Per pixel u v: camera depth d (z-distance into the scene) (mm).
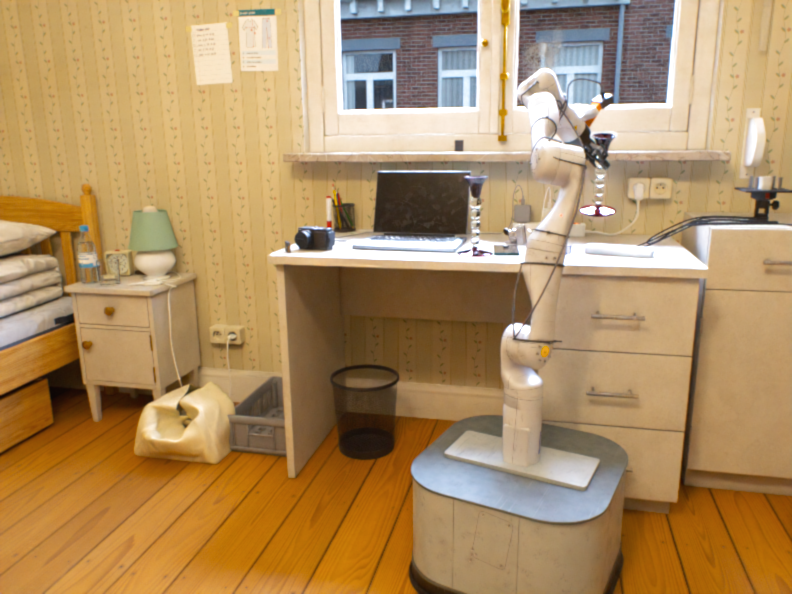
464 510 1442
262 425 2249
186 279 2573
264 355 2683
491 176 2310
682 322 1720
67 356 2512
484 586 1460
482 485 1490
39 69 2607
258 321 2652
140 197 2640
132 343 2434
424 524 1519
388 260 1839
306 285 2138
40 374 2381
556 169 1435
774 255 1797
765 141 1989
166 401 2257
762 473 1943
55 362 2452
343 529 1844
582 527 1359
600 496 1440
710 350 1894
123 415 2628
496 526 1410
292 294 2024
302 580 1633
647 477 1840
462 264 1794
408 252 1940
